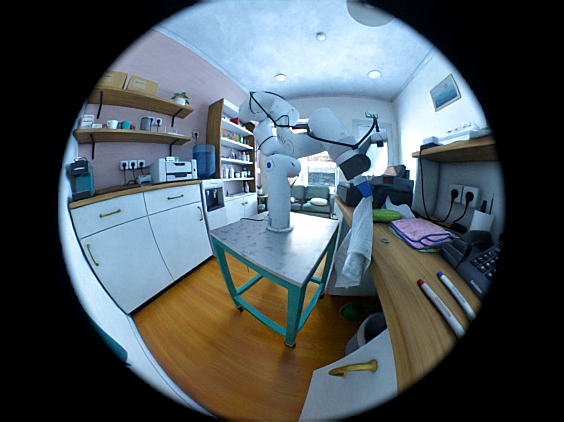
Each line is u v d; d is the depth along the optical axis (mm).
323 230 486
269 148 444
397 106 1286
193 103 929
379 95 1391
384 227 290
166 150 826
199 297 671
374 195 436
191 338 342
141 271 433
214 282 860
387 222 325
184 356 214
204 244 1049
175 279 693
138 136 450
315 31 451
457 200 175
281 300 744
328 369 140
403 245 186
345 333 430
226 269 526
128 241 383
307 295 779
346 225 574
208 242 1101
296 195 2375
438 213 304
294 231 486
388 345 53
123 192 351
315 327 511
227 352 327
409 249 167
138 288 372
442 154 187
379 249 192
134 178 546
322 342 404
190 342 314
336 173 2400
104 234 228
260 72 1273
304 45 705
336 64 971
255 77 1389
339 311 554
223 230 487
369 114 1710
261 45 707
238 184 2069
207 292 738
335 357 297
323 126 221
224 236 434
